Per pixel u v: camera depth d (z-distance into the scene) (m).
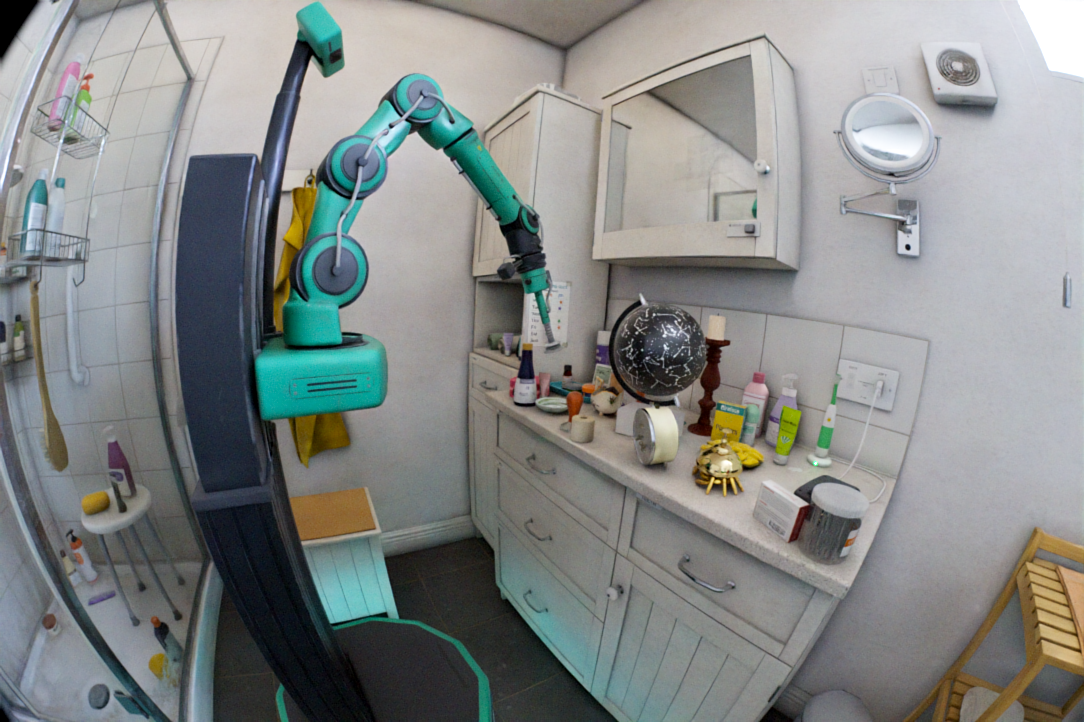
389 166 1.140
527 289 0.730
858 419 0.682
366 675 0.647
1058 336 0.288
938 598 0.483
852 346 0.685
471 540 1.672
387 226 1.202
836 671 0.661
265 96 0.760
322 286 0.408
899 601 0.564
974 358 0.460
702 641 0.547
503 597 1.306
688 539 0.576
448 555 1.535
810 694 0.707
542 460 0.934
